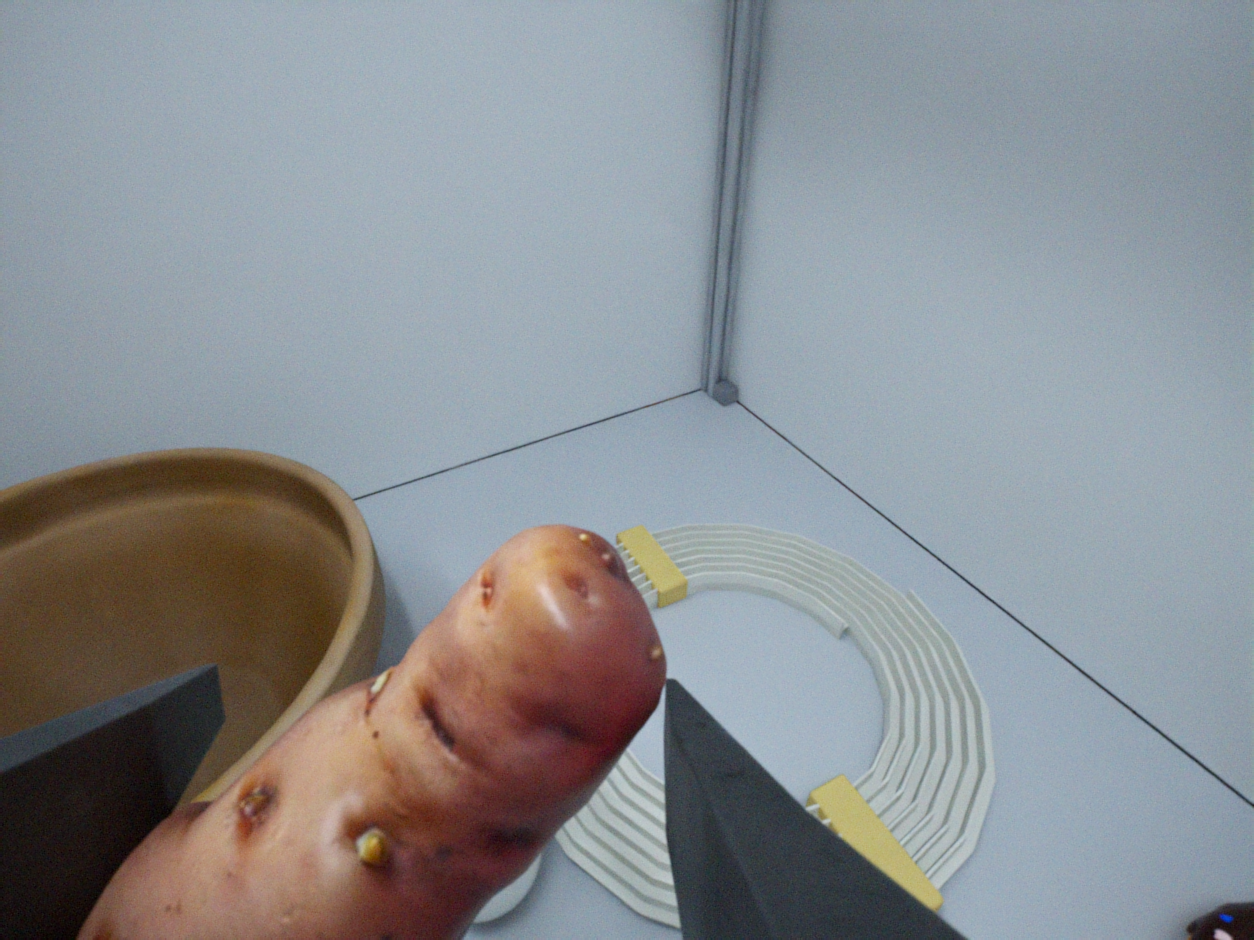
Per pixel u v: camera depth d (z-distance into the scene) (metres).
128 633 0.433
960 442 0.472
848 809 0.358
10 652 0.398
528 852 0.093
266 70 0.399
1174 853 0.357
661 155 0.550
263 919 0.081
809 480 0.598
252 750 0.269
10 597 0.402
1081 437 0.396
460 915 0.089
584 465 0.618
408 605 0.494
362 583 0.337
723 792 0.074
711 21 0.510
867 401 0.537
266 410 0.507
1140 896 0.342
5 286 0.395
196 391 0.476
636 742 0.409
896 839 0.347
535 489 0.593
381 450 0.572
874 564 0.519
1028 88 0.362
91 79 0.365
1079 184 0.355
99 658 0.424
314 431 0.535
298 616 0.430
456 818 0.086
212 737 0.107
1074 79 0.342
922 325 0.469
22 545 0.407
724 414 0.680
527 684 0.085
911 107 0.425
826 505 0.572
